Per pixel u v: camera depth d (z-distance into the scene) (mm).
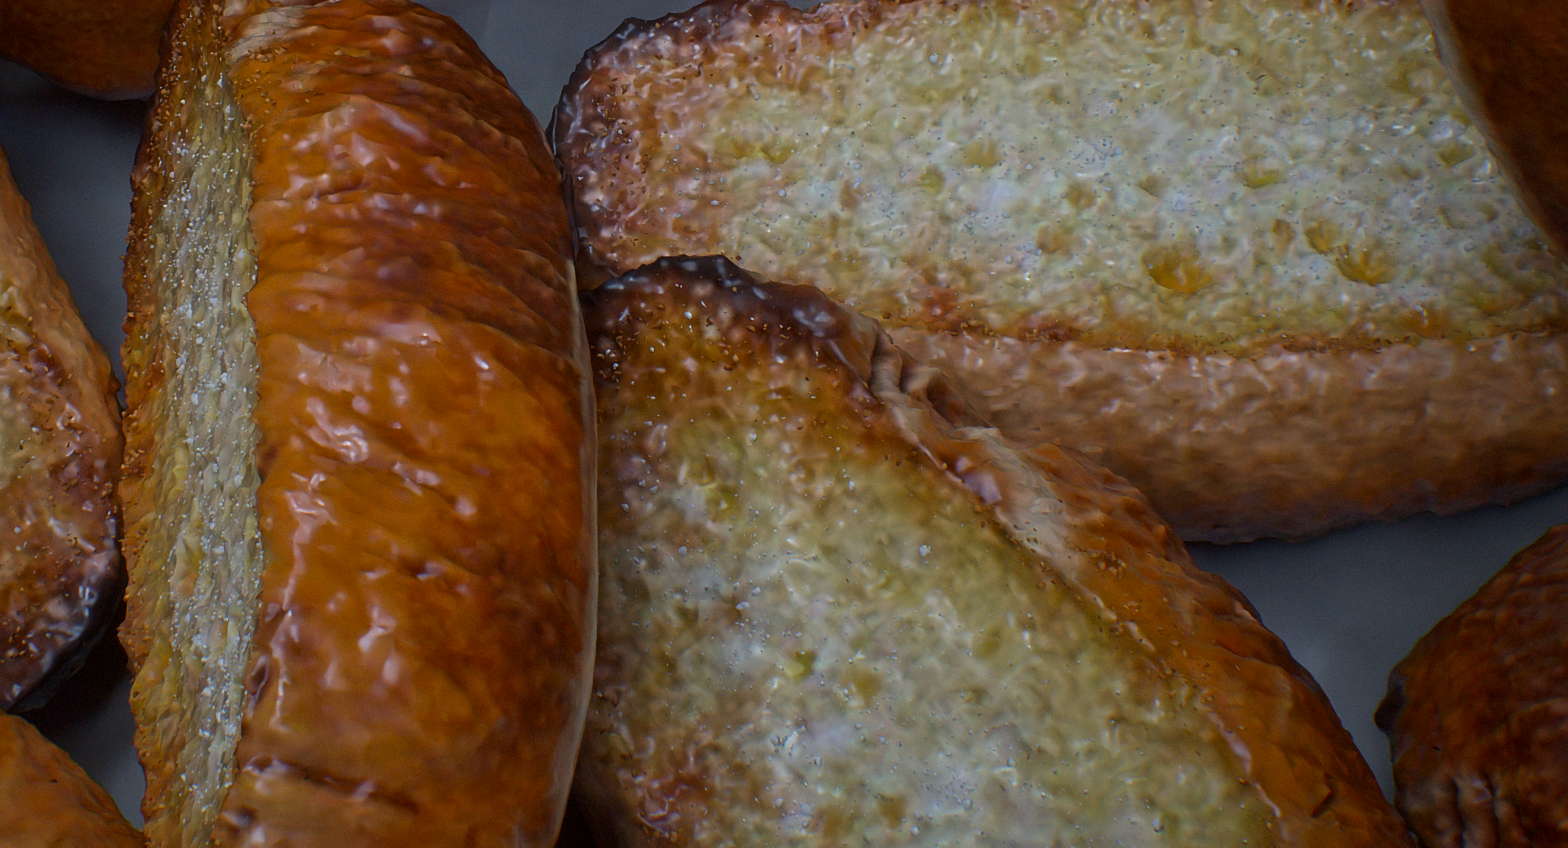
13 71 467
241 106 343
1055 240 379
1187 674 310
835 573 333
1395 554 380
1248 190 378
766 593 335
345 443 288
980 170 386
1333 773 311
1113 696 313
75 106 461
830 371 337
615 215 387
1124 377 363
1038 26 398
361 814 271
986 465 327
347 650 273
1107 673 314
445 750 272
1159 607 315
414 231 315
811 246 382
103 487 381
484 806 277
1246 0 394
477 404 295
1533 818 309
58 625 376
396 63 346
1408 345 357
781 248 382
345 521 280
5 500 378
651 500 345
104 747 393
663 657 340
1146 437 363
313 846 270
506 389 297
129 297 412
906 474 330
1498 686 320
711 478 344
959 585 325
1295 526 370
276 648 272
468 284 308
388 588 277
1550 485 369
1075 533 322
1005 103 391
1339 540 383
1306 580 380
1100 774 312
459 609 279
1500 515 381
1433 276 366
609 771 336
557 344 306
